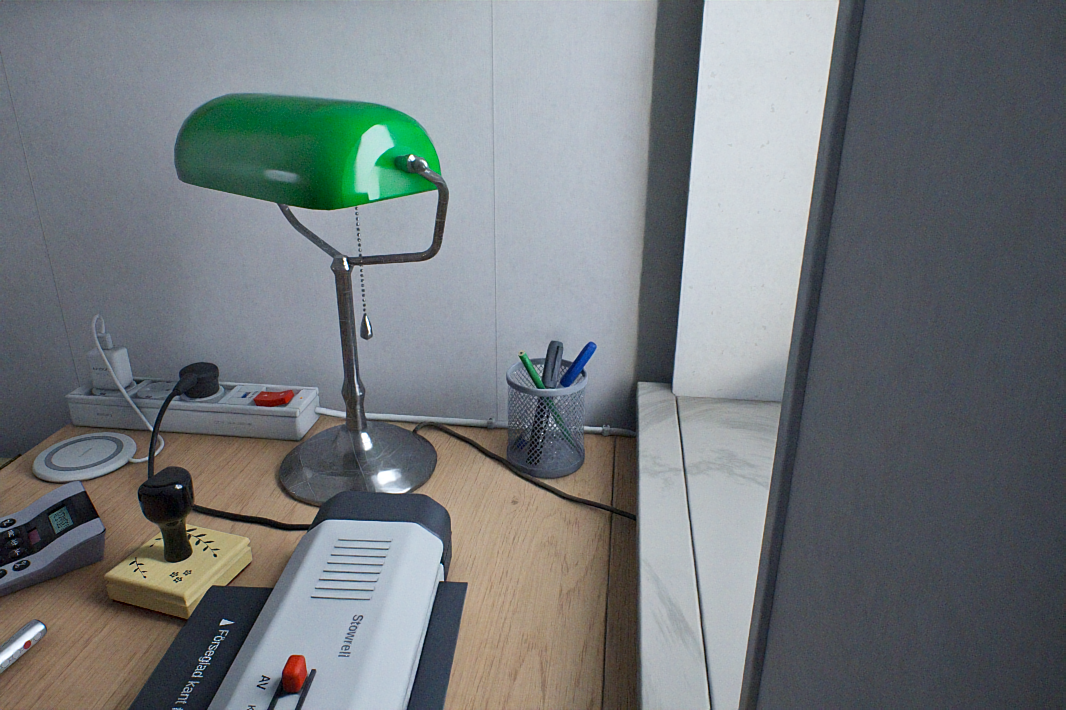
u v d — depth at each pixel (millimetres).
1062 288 109
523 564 648
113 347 867
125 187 860
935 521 147
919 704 150
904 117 175
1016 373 120
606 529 695
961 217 143
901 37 180
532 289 847
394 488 738
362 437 764
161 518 579
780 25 666
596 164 788
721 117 700
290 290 883
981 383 131
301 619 492
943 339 148
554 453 765
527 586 622
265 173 587
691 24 728
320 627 485
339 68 783
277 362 920
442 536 603
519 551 665
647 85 753
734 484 645
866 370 192
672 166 779
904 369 167
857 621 189
